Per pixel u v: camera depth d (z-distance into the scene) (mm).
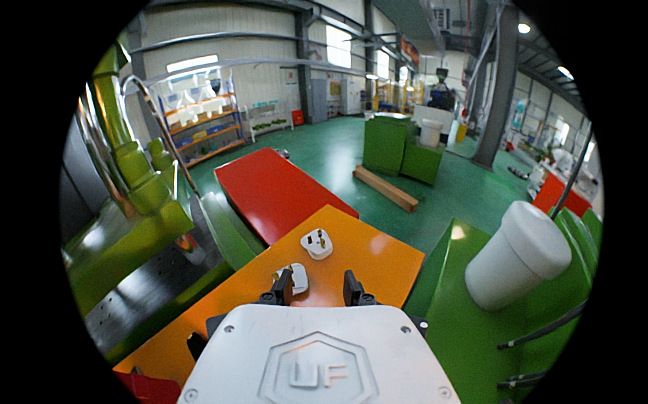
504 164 2964
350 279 127
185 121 2490
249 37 2707
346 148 3083
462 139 4231
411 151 1811
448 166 2474
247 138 4275
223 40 2274
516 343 161
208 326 63
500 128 1977
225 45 2409
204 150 3210
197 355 110
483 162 2623
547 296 185
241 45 2717
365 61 6706
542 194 713
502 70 1288
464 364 230
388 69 8763
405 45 2547
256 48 3068
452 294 427
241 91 3555
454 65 9279
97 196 104
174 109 2066
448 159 2768
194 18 1302
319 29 4000
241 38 2573
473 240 600
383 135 1927
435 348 301
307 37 3571
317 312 70
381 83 8876
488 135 2260
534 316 202
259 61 2999
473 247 569
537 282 181
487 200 1635
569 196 378
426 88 3578
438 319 371
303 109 5548
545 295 198
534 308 223
